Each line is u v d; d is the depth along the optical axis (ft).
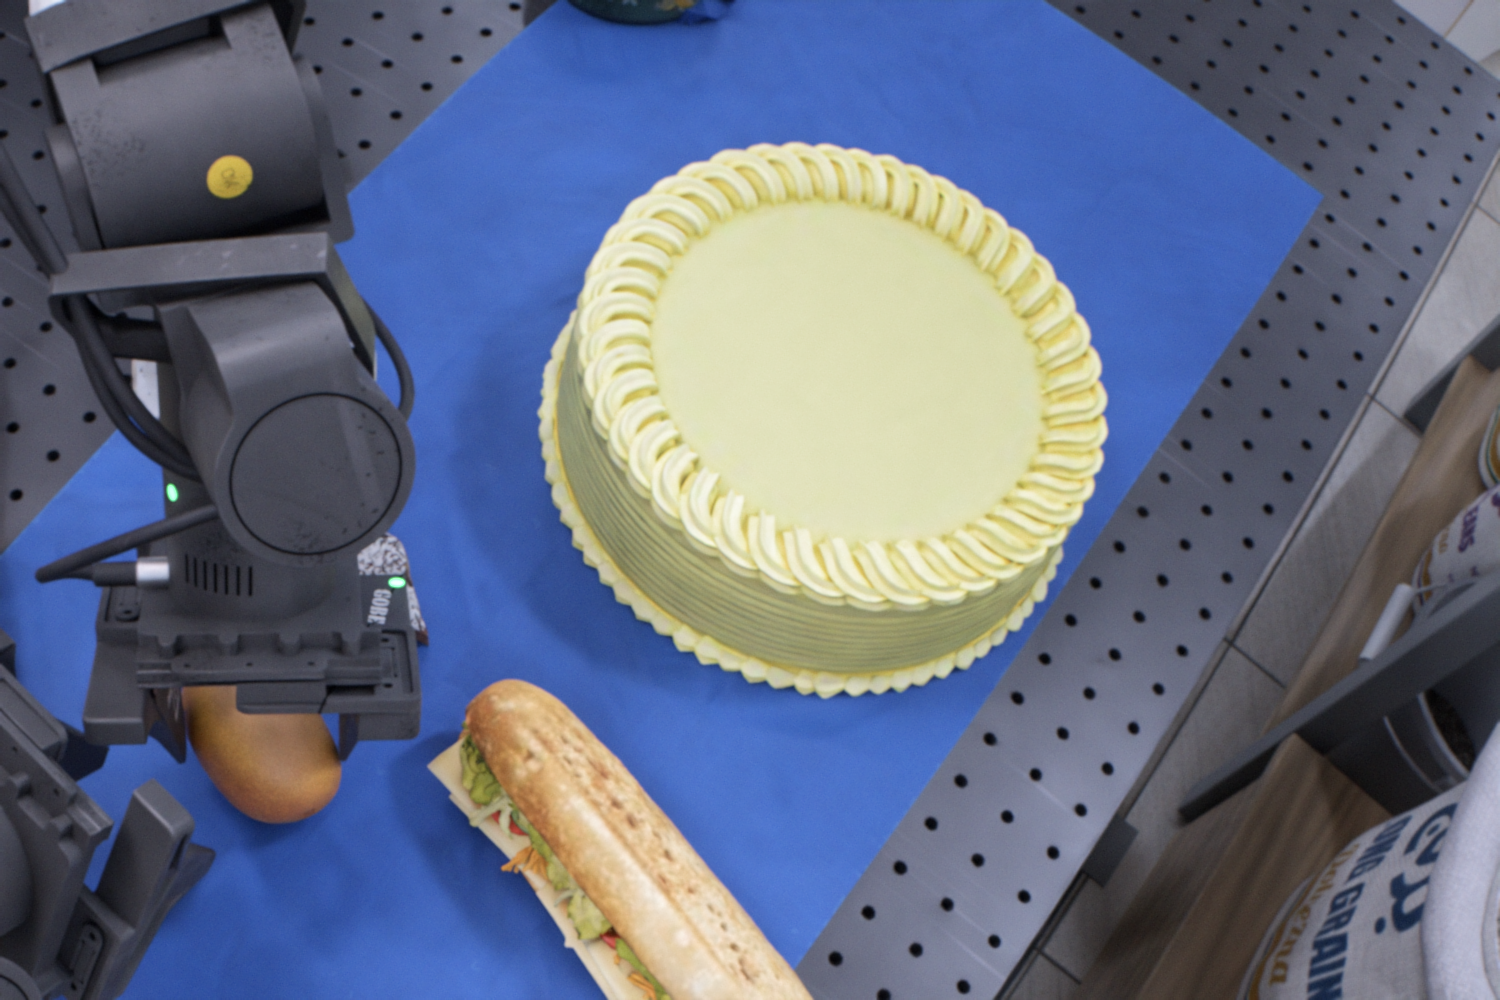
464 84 2.473
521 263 2.401
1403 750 3.830
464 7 2.511
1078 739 2.257
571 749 2.043
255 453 1.392
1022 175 2.450
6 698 1.641
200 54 1.375
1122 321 2.395
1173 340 2.390
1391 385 5.124
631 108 2.464
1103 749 2.255
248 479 1.407
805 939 2.197
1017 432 2.101
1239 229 2.439
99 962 1.795
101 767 2.070
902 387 2.113
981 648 2.257
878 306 2.138
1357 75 2.526
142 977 2.186
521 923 2.200
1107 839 4.771
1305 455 2.356
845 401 2.108
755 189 2.167
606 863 2.009
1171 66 2.513
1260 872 3.916
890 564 2.025
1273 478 2.346
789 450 2.091
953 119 2.471
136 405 1.514
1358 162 2.482
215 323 1.378
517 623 2.283
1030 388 2.116
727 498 2.039
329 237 1.407
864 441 2.095
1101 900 4.746
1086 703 2.268
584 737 2.063
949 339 2.129
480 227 2.415
